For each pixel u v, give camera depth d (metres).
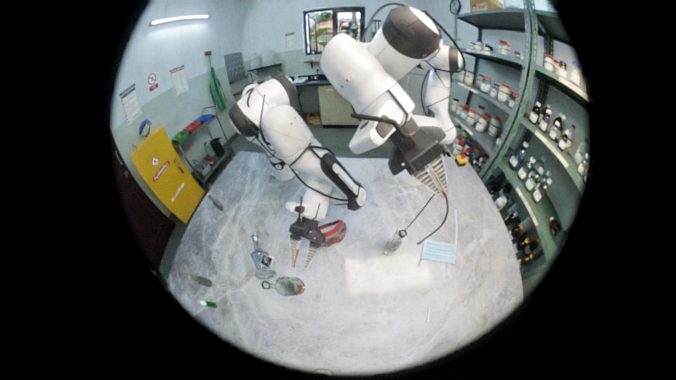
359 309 0.232
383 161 0.902
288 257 0.401
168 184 0.595
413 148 0.159
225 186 0.661
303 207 0.357
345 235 0.508
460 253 0.348
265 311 0.163
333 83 0.218
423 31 0.144
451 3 1.052
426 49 0.161
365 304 0.250
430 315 0.150
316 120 2.732
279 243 0.448
